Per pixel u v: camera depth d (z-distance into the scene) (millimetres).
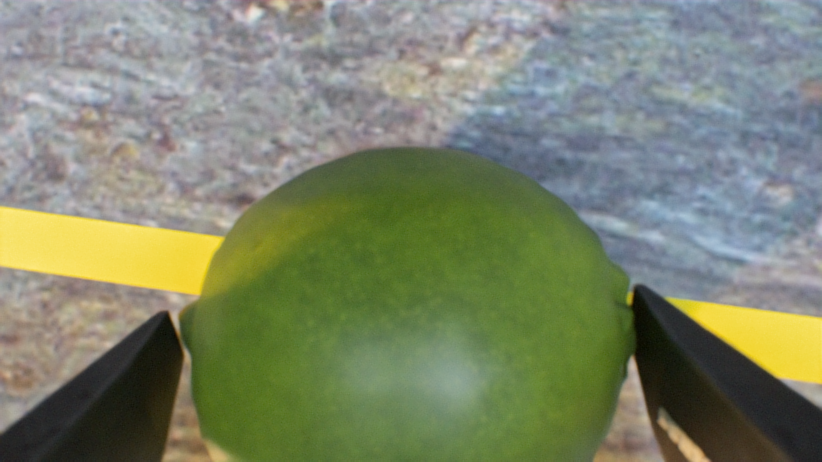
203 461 130
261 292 76
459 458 71
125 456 83
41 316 136
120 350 86
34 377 134
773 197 129
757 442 65
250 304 77
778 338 126
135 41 142
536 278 77
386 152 90
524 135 134
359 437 71
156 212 137
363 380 70
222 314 79
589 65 135
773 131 131
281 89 139
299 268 75
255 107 138
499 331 72
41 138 141
